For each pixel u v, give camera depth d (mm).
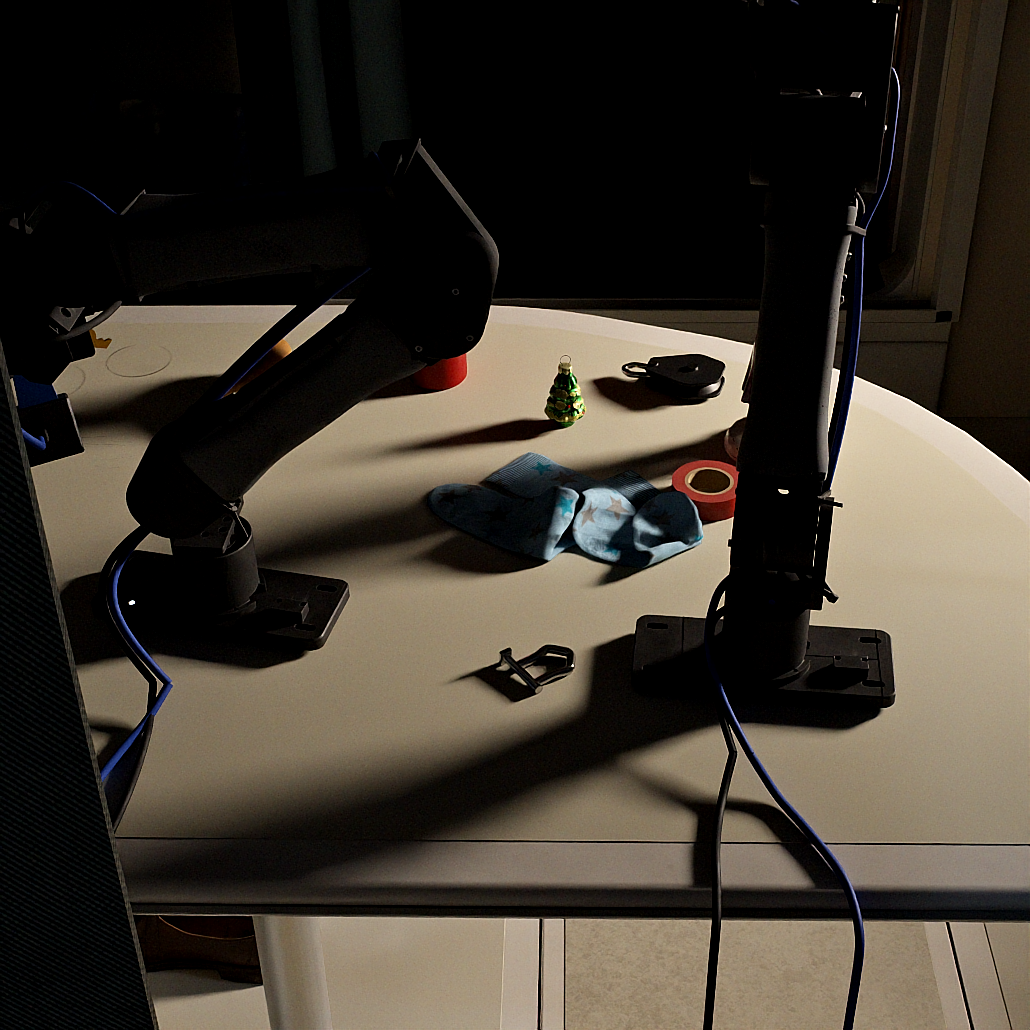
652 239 3356
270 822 1090
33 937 293
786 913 1038
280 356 1528
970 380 2777
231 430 1148
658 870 1052
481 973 1877
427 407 1508
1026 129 2517
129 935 293
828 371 1117
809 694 1166
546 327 1626
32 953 296
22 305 1111
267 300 2674
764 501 1128
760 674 1171
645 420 1485
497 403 1512
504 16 4337
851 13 1067
